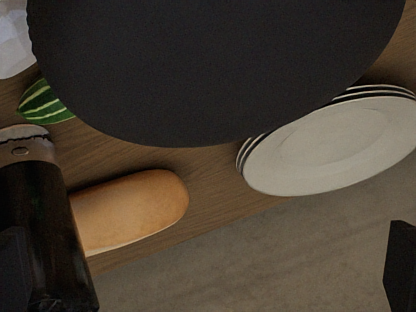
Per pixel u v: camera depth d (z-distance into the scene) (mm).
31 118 530
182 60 253
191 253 960
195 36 244
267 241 926
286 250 913
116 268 994
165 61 251
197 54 253
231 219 893
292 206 929
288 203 933
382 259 863
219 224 897
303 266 897
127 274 985
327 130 705
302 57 271
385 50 634
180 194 702
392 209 879
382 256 864
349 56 279
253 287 912
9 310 93
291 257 907
